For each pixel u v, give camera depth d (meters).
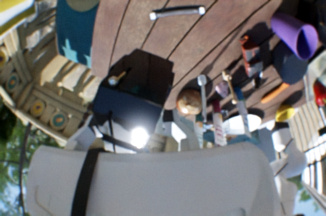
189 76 0.315
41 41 0.451
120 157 0.061
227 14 0.151
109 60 0.300
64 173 0.050
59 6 0.299
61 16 0.372
